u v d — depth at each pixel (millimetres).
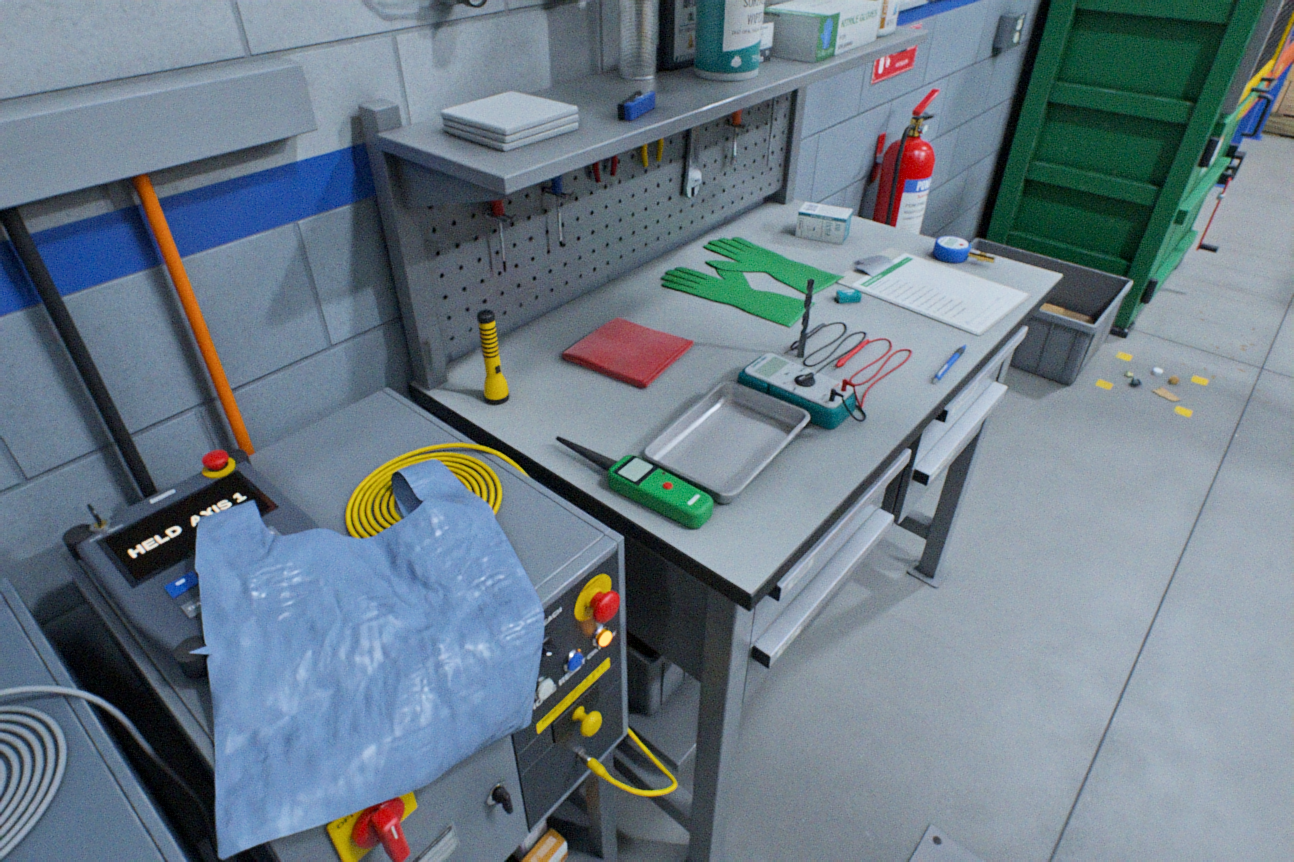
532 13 1214
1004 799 1641
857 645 1957
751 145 1747
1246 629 1990
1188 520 2309
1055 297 3211
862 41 1455
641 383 1287
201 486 940
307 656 760
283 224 1045
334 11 987
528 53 1238
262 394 1120
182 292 947
